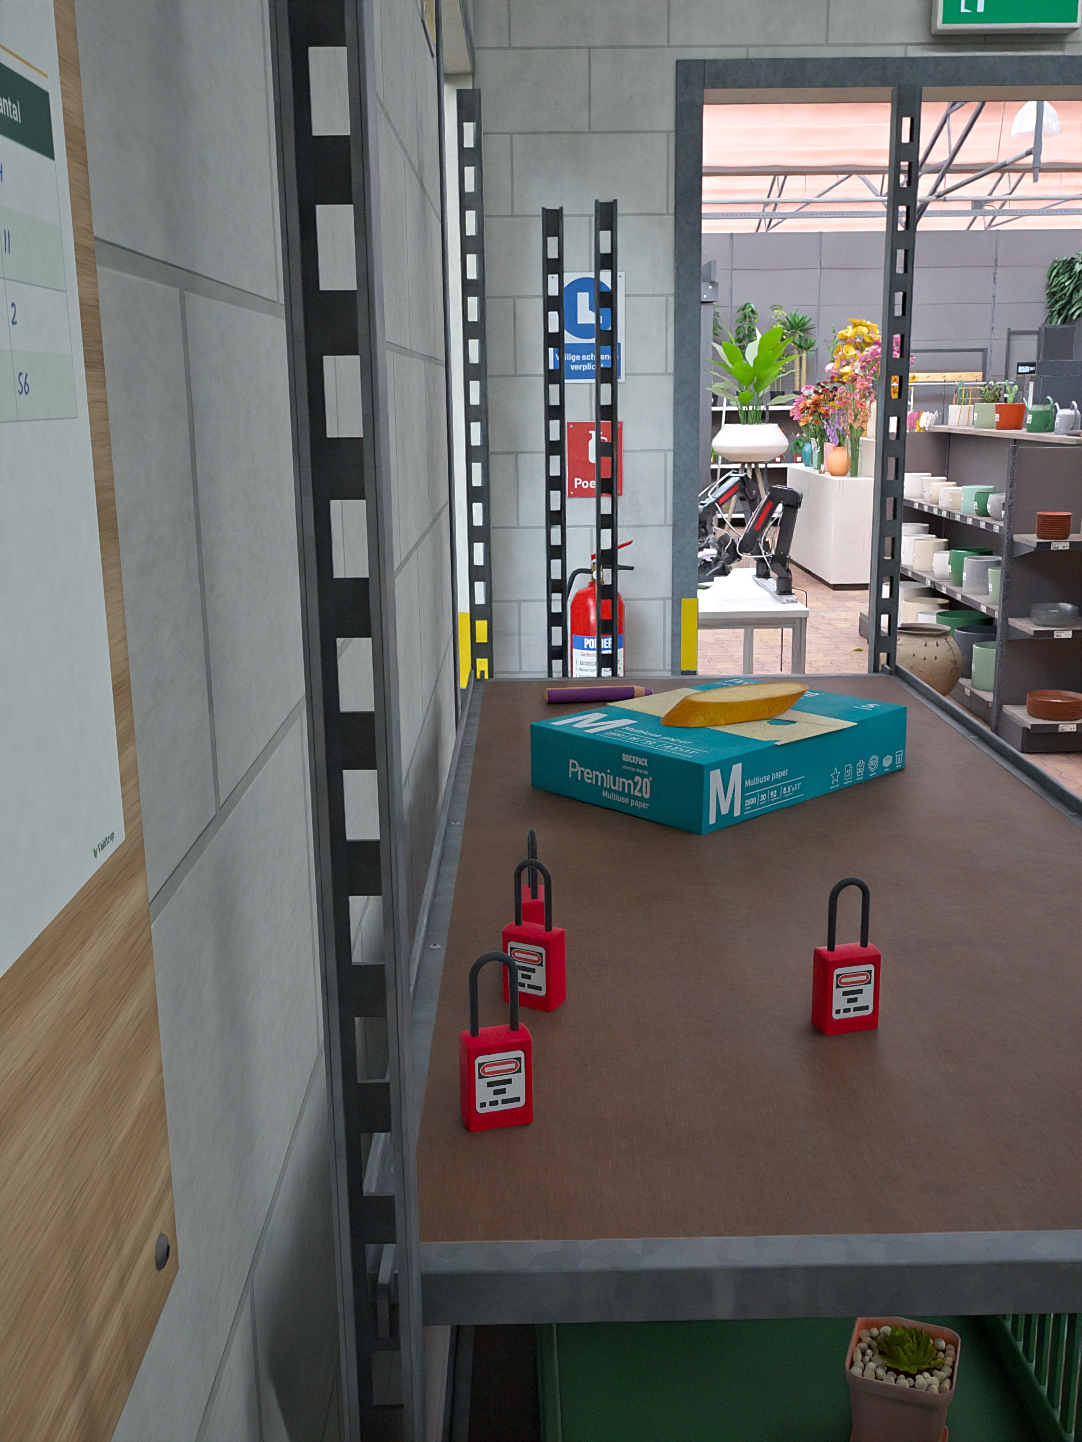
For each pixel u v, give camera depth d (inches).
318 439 19.52
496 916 38.98
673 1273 23.29
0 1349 11.18
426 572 64.73
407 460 55.49
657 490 148.84
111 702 14.32
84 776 13.42
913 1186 25.57
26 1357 11.74
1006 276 626.04
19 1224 11.63
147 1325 15.36
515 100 139.76
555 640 152.42
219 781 21.40
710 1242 23.93
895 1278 23.37
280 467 27.07
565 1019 32.54
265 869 24.95
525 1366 47.12
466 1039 27.40
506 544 149.94
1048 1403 42.33
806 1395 44.89
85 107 15.35
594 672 146.41
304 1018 28.88
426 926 37.54
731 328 629.53
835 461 436.81
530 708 64.49
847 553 430.80
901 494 69.94
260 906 24.44
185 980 19.14
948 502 297.86
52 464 12.65
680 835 45.85
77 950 13.21
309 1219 29.12
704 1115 28.16
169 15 19.07
